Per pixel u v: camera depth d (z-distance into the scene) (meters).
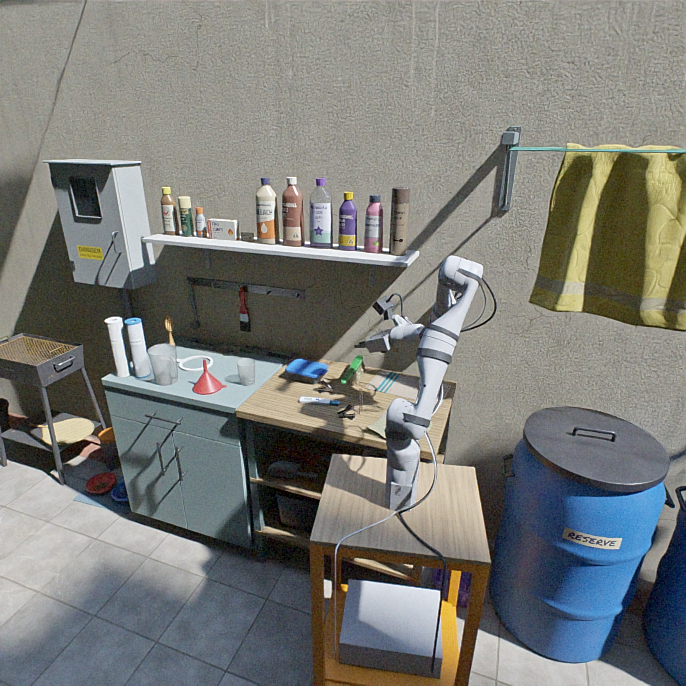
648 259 1.405
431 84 1.608
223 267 2.178
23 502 2.429
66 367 2.471
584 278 1.501
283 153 1.877
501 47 1.501
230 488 1.957
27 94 2.196
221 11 1.757
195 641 1.768
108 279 2.231
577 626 1.616
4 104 2.263
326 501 1.392
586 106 1.482
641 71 1.405
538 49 1.470
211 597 1.936
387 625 1.566
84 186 2.253
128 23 1.899
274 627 1.820
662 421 1.758
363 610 1.615
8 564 2.078
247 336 2.278
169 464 2.036
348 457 1.583
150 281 2.296
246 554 2.136
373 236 1.764
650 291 1.442
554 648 1.681
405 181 1.756
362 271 1.948
